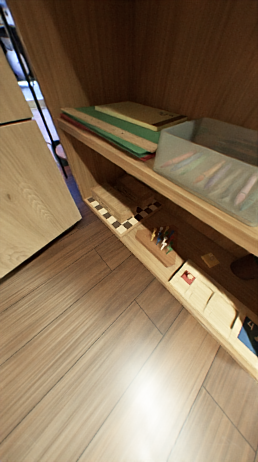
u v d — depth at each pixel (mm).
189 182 165
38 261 448
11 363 299
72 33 239
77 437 245
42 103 1659
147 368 304
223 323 292
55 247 483
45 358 307
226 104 241
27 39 212
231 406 276
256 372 254
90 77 296
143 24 266
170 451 241
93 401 272
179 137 221
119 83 344
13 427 249
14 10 190
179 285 337
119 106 307
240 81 214
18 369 294
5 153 201
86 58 272
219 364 314
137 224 453
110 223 450
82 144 383
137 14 265
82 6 227
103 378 292
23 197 257
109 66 307
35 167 245
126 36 292
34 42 218
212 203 142
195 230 464
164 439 248
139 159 197
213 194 152
